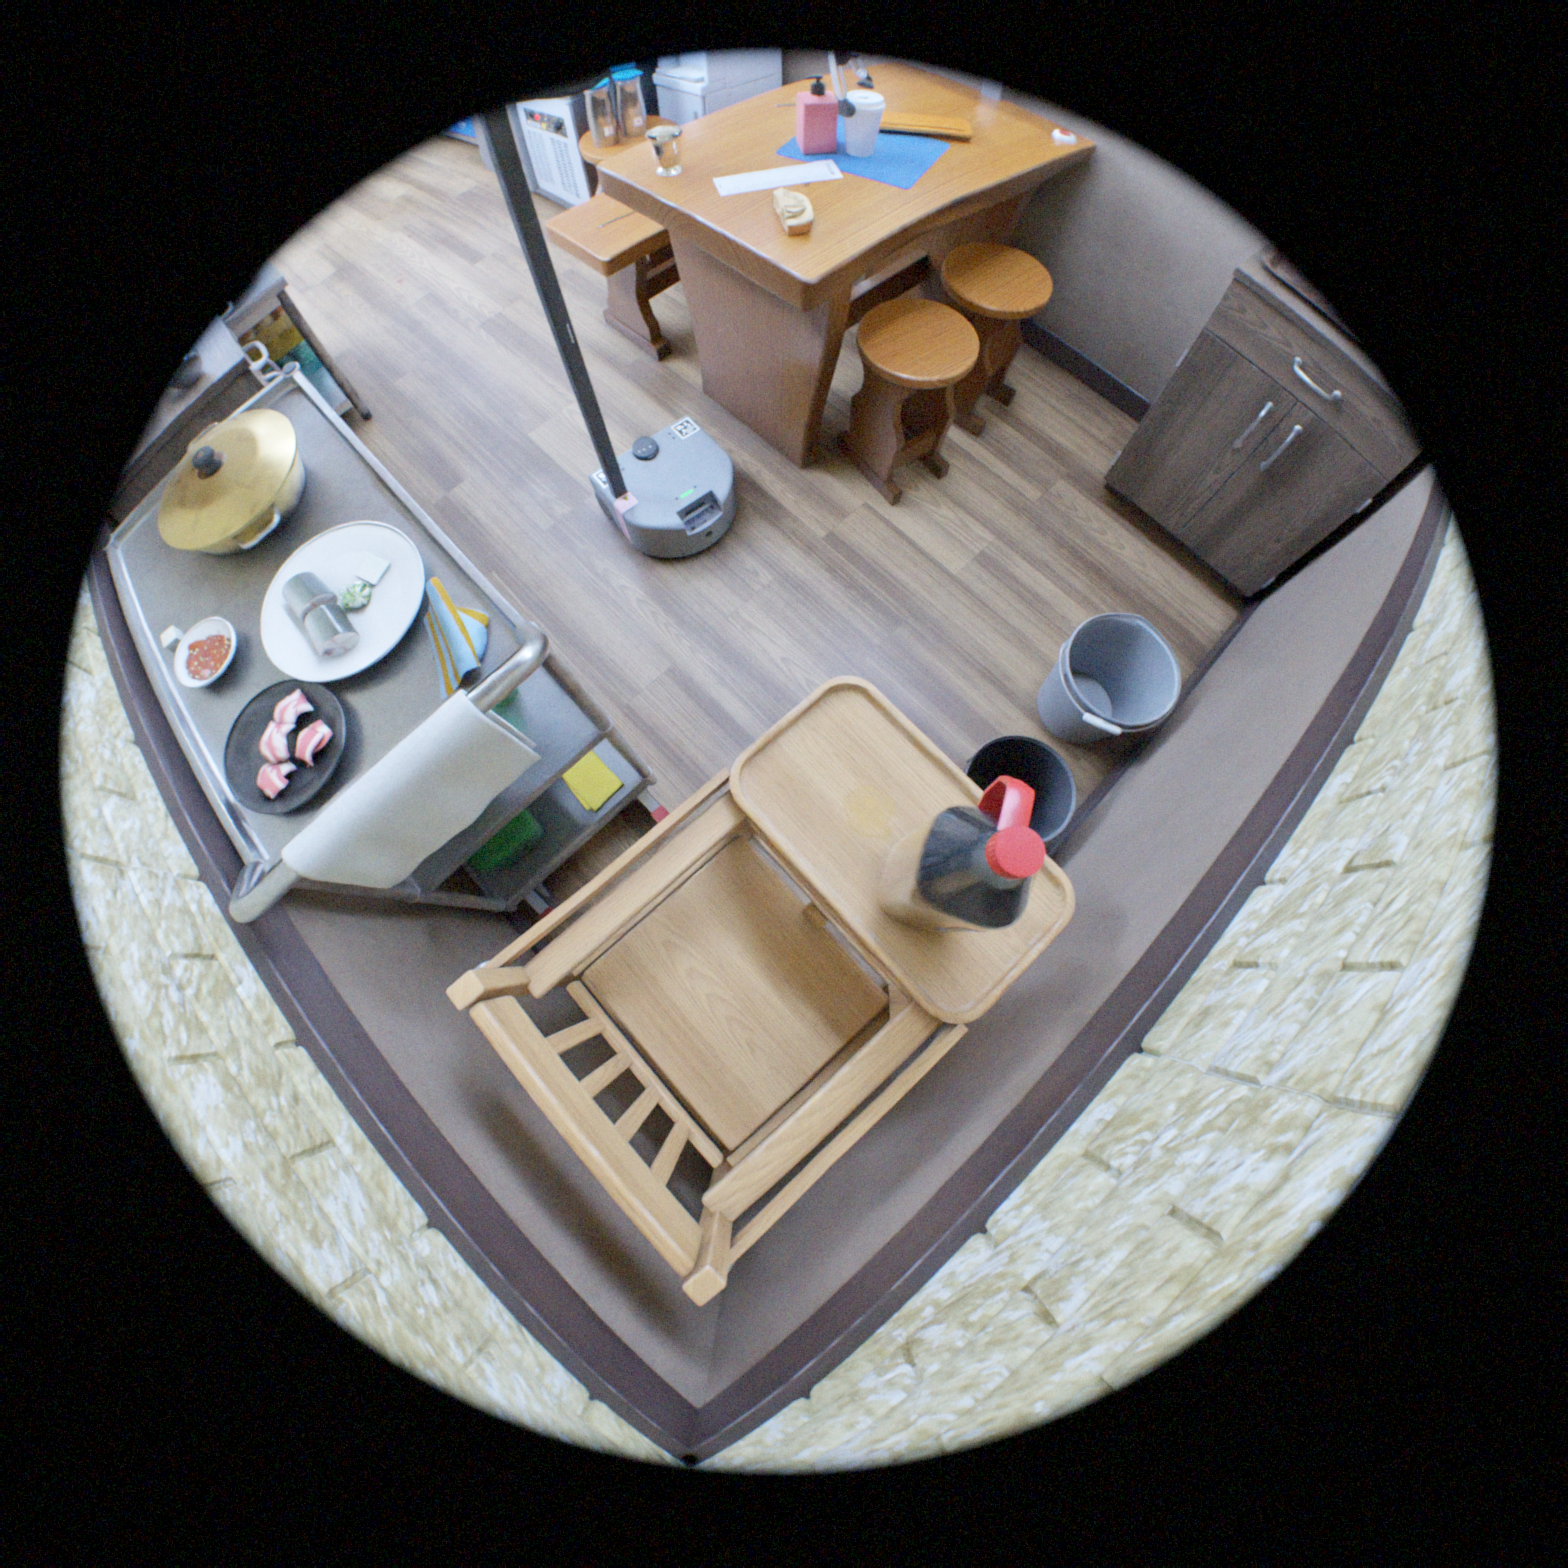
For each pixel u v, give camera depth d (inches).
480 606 29.57
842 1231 28.54
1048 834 50.95
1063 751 62.67
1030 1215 19.06
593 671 65.25
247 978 22.25
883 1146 33.69
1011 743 53.36
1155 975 23.74
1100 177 54.78
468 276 83.29
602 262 60.98
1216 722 45.80
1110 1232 15.59
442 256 85.09
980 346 63.10
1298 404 45.92
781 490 71.38
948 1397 14.26
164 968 18.48
